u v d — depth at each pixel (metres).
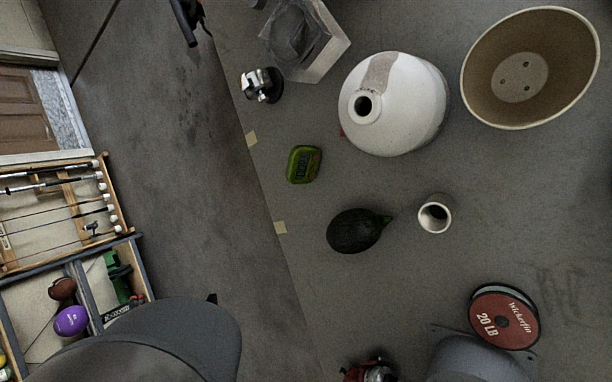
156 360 0.096
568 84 0.277
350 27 0.417
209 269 2.097
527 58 0.313
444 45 0.357
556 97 0.286
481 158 0.360
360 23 0.408
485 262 0.383
